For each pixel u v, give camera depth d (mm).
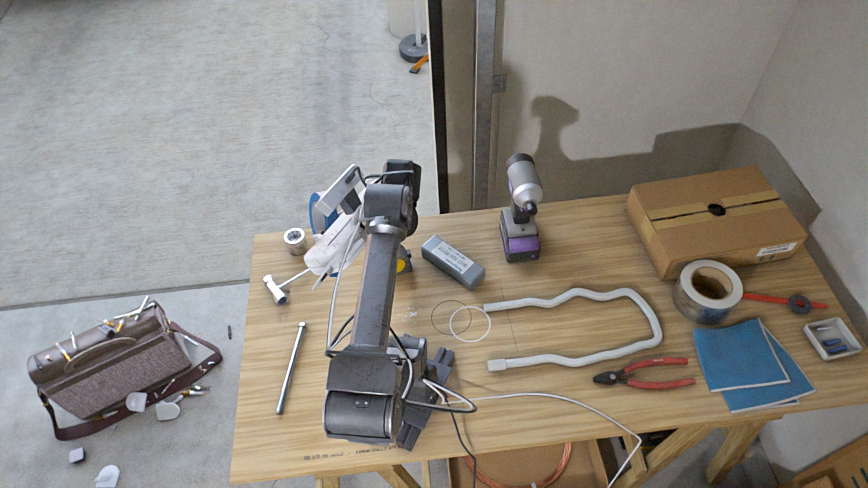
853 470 1246
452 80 1358
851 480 1253
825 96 1244
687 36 1336
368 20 3274
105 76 3040
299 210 2429
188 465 1806
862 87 1142
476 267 1226
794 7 1307
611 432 1042
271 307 1225
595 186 1715
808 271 1235
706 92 1476
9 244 2371
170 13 3389
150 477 1788
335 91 2899
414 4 2847
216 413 1906
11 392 1975
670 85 1445
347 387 669
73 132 2778
